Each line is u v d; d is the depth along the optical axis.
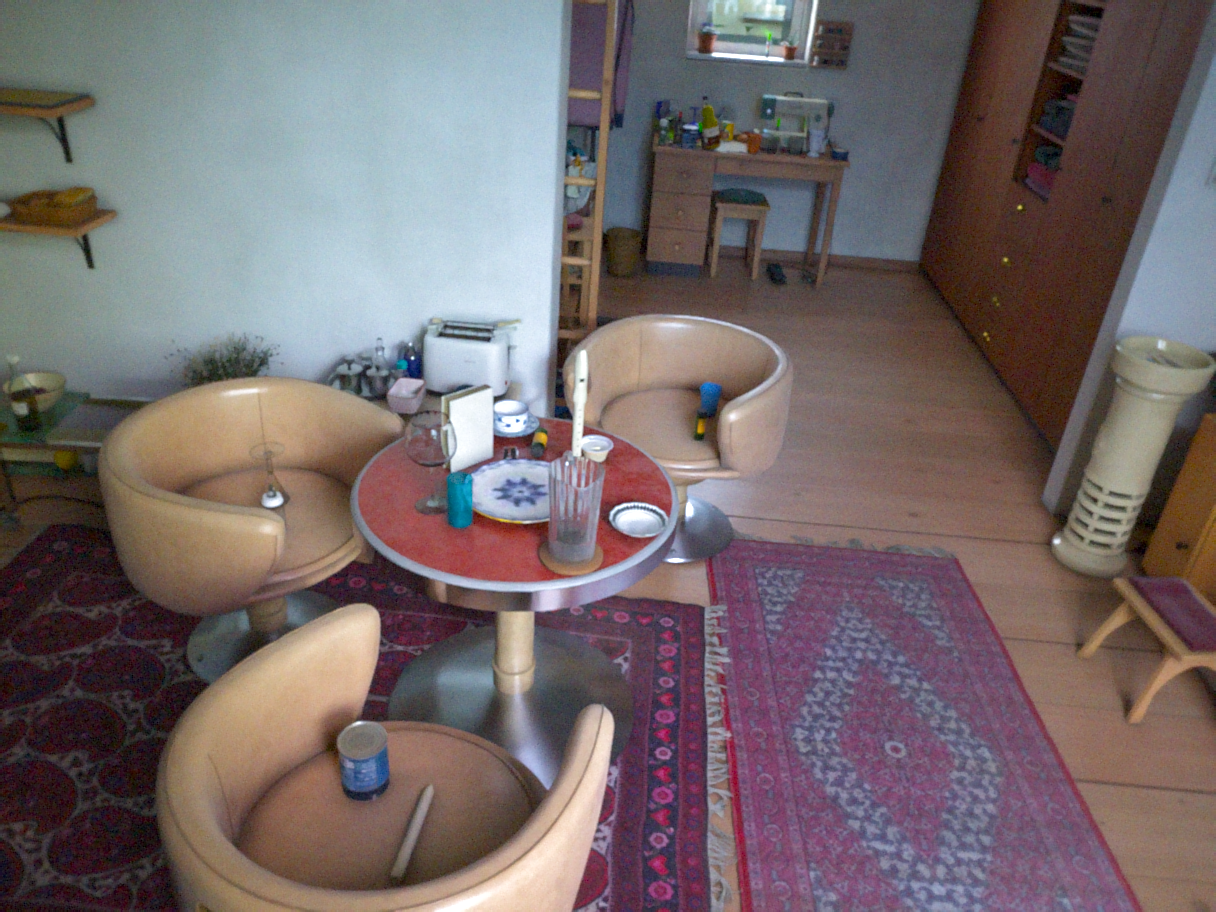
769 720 2.539
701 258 5.598
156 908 1.961
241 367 3.045
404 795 1.728
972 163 5.194
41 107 2.658
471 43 2.710
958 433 4.122
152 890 1.996
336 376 3.124
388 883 1.570
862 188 5.851
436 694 2.460
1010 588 3.151
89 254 3.092
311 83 2.791
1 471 2.956
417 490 2.155
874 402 4.340
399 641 2.715
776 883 2.110
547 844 1.384
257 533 2.069
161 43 2.762
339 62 2.757
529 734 2.355
